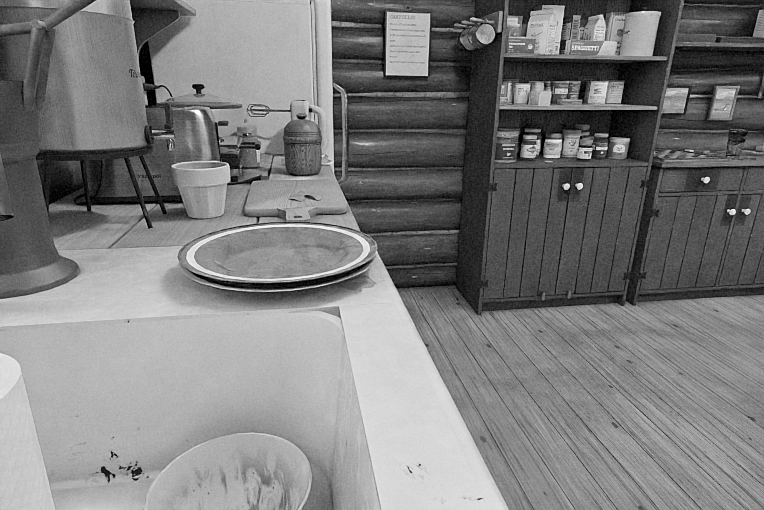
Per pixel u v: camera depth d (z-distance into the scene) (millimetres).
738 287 2896
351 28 2500
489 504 305
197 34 1671
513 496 1494
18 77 735
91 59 747
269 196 1060
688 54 2816
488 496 310
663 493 1519
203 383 566
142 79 1639
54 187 1107
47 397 540
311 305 572
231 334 559
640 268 2739
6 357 382
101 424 557
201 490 525
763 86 2938
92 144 776
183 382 562
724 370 2185
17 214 580
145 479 573
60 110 747
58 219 923
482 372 2131
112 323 534
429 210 2853
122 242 800
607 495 1506
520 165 2428
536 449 1687
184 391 565
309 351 570
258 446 551
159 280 637
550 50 2401
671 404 1943
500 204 2477
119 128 798
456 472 330
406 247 2902
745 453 1694
